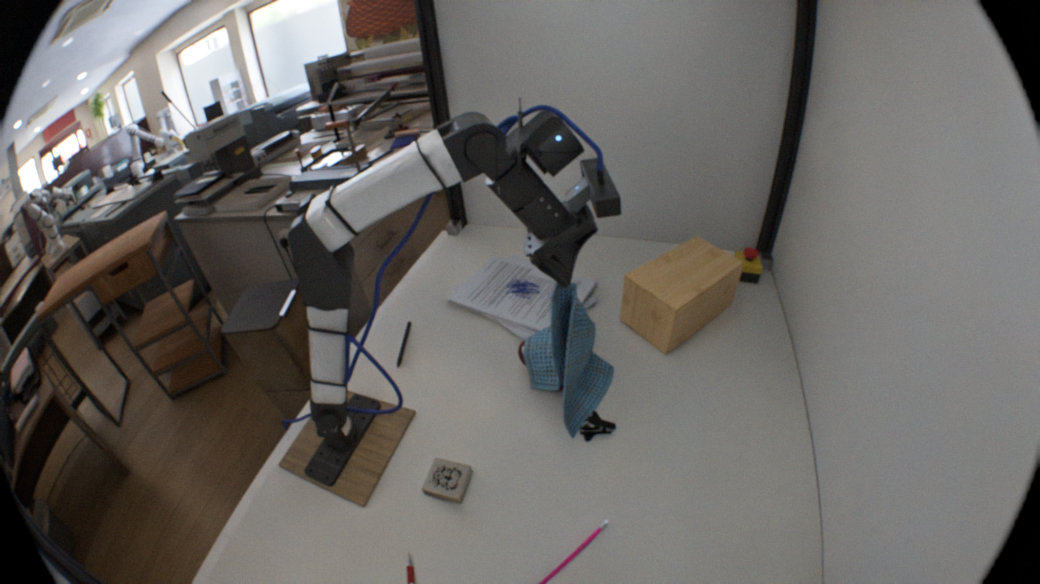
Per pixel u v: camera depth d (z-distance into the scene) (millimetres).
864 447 422
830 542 427
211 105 3981
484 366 834
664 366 789
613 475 618
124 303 2801
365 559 522
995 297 199
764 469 579
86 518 1131
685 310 757
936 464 253
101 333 2523
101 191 2873
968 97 205
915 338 349
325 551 528
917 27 266
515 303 948
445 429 717
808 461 570
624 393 749
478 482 629
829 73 593
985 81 159
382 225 1900
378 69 4676
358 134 2525
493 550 535
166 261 2363
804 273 763
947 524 194
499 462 657
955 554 155
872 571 295
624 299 860
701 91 848
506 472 641
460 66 986
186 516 1333
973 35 144
